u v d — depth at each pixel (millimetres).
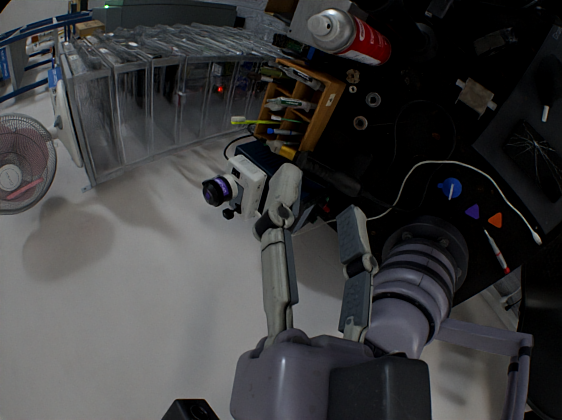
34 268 424
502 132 261
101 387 349
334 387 53
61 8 1481
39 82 834
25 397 237
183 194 749
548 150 202
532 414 337
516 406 134
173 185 759
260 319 578
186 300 548
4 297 335
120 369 392
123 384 375
